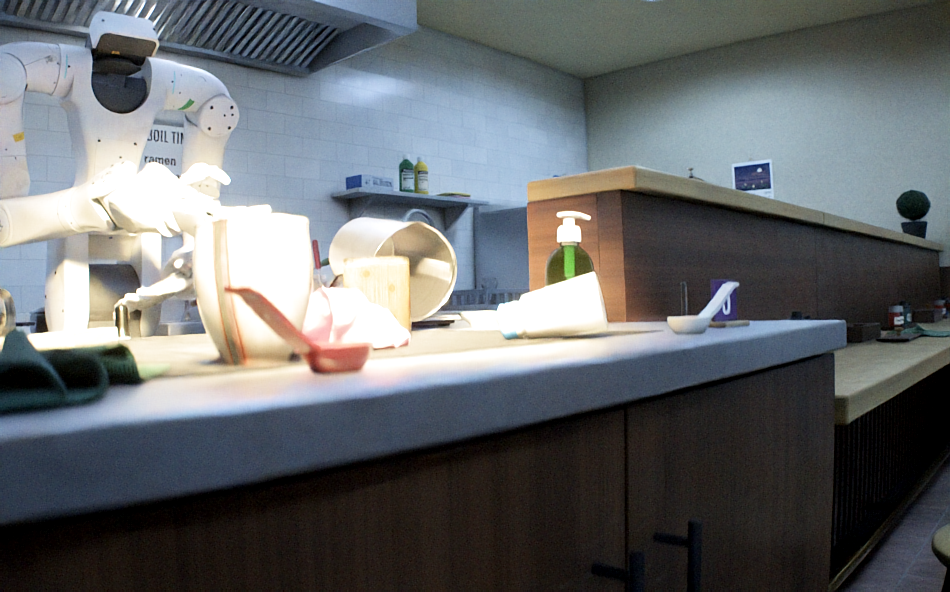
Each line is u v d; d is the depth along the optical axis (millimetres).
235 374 489
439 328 1259
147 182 1083
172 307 3006
